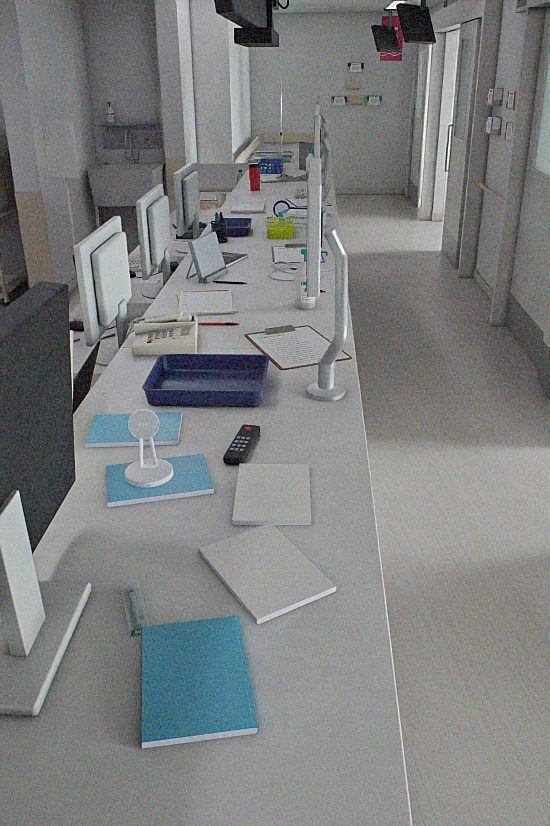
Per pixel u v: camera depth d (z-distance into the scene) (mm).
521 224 5005
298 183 5195
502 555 2892
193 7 6865
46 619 1063
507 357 4859
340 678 978
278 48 10274
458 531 3047
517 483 3391
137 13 6480
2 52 5221
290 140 10818
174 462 1500
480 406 4163
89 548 1252
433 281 6593
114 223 2473
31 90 5412
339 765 853
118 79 6746
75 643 1042
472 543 2969
